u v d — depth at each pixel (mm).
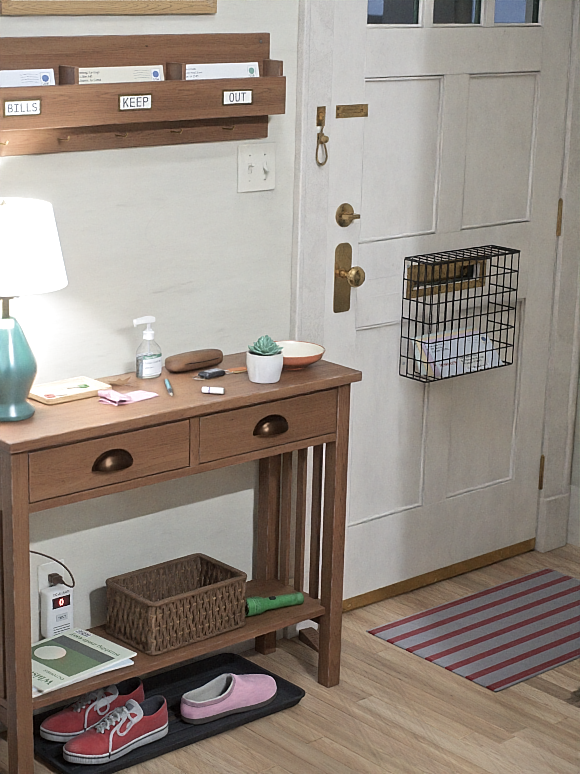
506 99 4363
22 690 3293
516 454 4704
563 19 4429
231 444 3533
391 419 4333
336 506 3795
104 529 3742
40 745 3587
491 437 4631
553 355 4697
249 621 3781
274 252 3907
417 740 3667
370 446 4301
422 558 4523
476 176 4349
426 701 3861
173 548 3896
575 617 4366
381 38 3989
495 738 3686
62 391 3467
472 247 4373
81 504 3681
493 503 4682
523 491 4764
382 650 4139
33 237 3129
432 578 4565
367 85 4010
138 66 3505
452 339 4246
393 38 4016
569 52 4476
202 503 3927
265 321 3936
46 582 3653
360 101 3988
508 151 4414
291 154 3875
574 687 3956
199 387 3548
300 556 3938
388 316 4220
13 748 3330
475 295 4423
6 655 3290
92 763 3487
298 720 3749
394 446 4364
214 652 4044
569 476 4900
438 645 4166
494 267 4459
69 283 3528
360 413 4248
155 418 3343
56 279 3180
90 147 3471
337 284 4067
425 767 3546
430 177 4231
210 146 3706
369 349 4218
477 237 4386
